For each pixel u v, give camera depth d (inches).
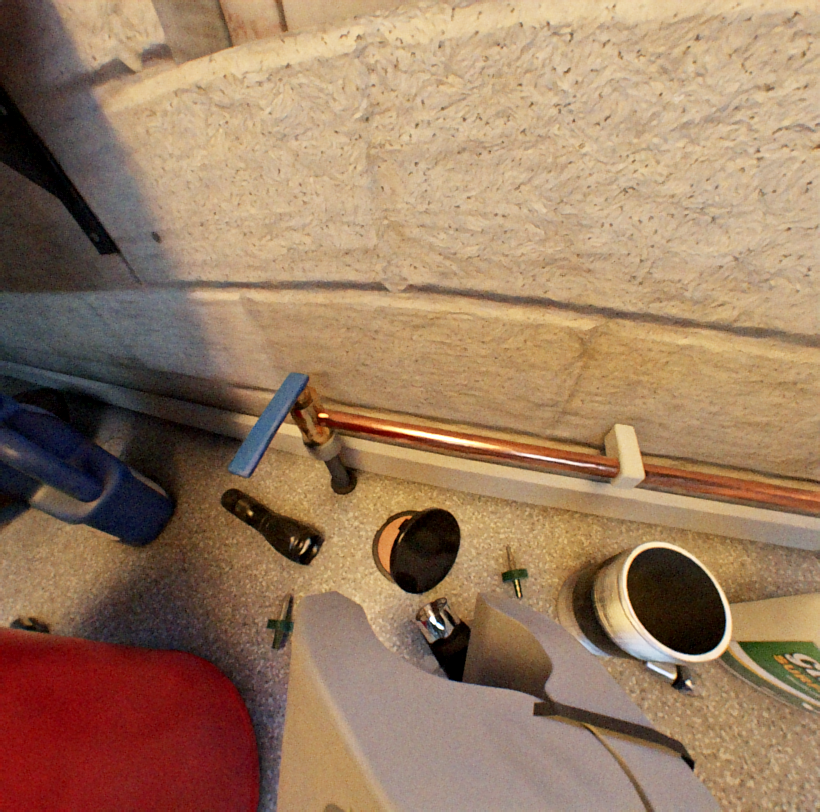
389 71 3.89
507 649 4.02
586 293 5.80
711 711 7.21
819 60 2.58
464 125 4.23
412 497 13.12
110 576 11.30
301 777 2.35
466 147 4.46
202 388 13.87
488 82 3.73
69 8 3.87
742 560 9.75
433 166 4.82
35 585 11.06
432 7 3.24
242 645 9.61
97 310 11.19
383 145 4.74
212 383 13.17
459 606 10.13
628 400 7.55
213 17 4.61
